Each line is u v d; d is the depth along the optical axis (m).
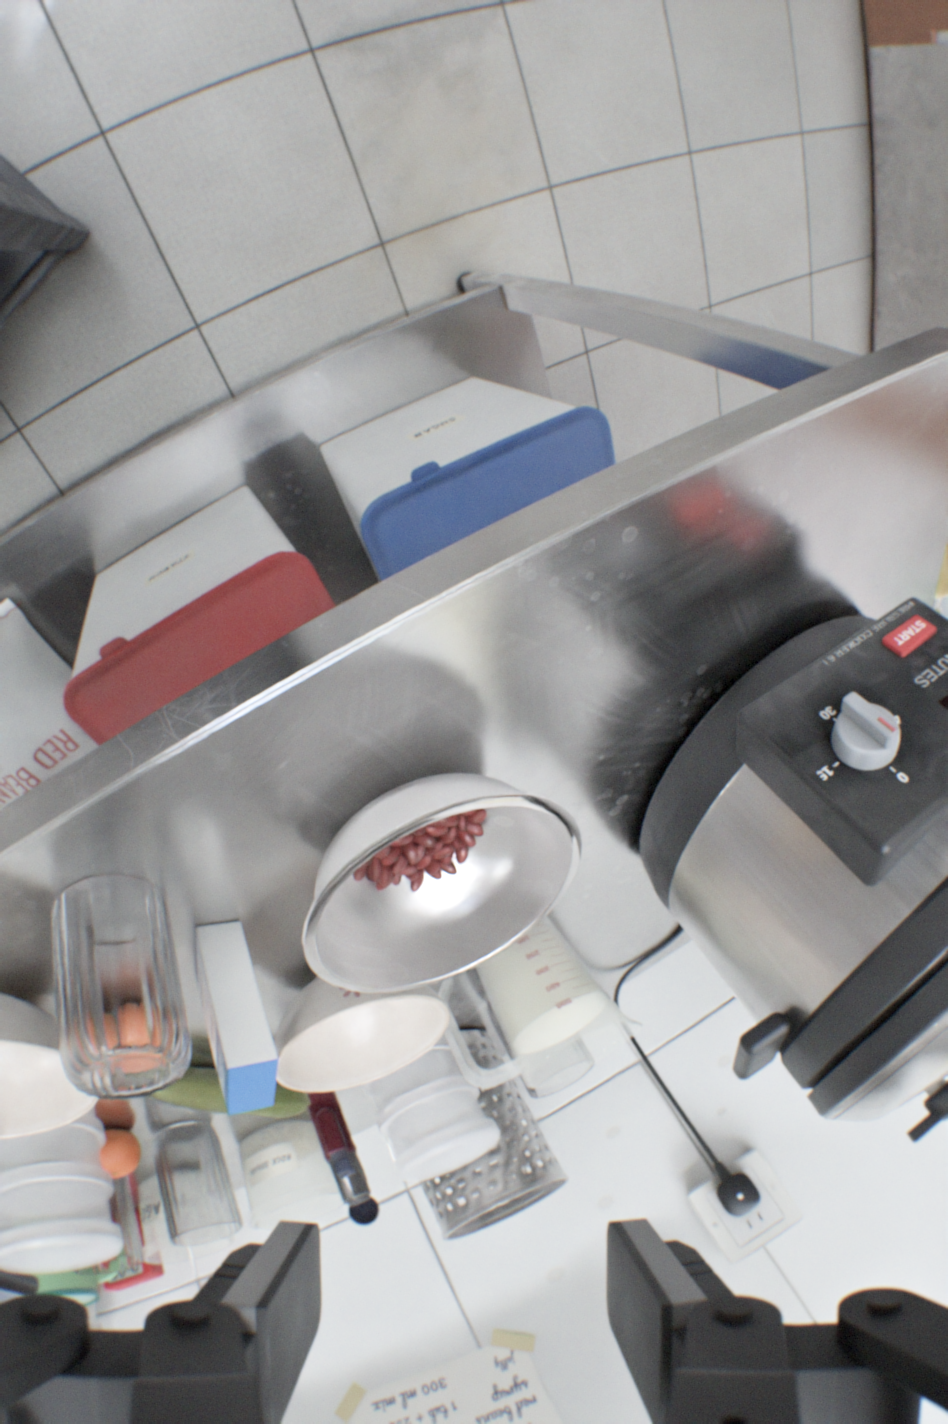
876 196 1.095
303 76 0.662
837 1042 0.334
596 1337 0.504
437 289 0.937
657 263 1.050
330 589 1.001
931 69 0.797
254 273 0.811
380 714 0.336
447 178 0.830
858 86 0.930
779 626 0.446
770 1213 0.521
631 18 0.745
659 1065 0.676
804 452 0.354
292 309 0.867
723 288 1.132
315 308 0.880
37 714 0.798
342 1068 0.465
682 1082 0.657
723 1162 0.589
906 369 0.352
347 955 0.367
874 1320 0.056
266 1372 0.064
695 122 0.896
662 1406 0.064
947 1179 0.504
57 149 0.593
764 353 0.488
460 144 0.803
